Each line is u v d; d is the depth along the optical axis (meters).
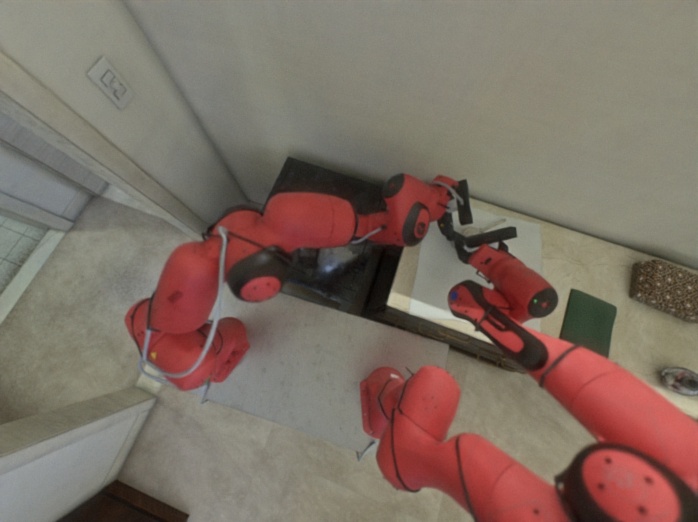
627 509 0.250
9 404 1.528
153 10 0.709
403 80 0.643
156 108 0.923
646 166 0.624
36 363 1.595
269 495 1.411
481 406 1.544
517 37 0.488
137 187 0.945
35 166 1.565
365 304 1.629
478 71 0.565
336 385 0.879
